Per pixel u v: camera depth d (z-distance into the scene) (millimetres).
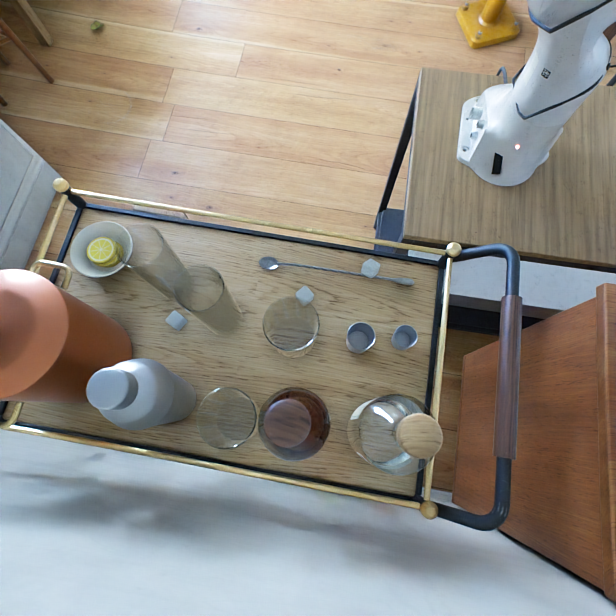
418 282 647
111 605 287
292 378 605
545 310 1190
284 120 1651
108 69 1720
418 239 750
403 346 615
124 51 1747
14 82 1698
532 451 735
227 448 578
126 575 335
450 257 608
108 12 1804
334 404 595
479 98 783
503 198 763
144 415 431
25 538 375
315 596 360
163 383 451
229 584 352
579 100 594
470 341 1398
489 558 612
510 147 695
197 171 1585
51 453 792
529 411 769
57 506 479
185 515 535
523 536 718
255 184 1569
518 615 412
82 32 1772
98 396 392
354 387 602
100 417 590
